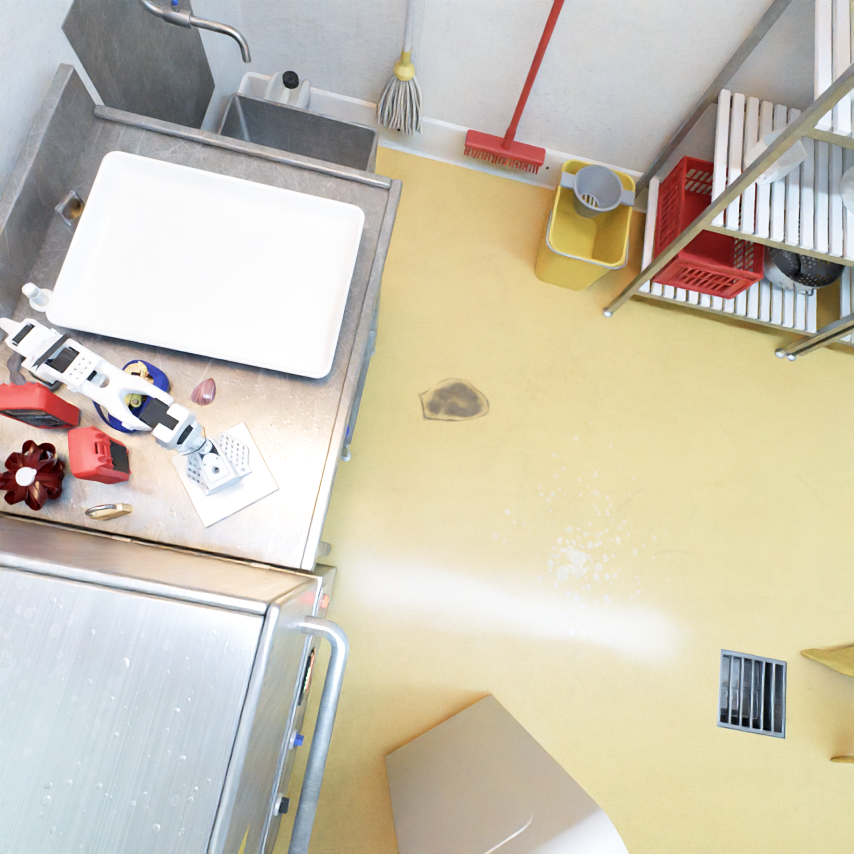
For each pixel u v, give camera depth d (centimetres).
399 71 174.0
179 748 42.6
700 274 183.1
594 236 218.6
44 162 96.6
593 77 174.2
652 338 211.9
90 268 100.4
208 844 41.7
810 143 163.0
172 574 52.2
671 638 186.3
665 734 178.9
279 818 132.5
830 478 207.5
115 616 44.2
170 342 99.1
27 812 40.5
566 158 206.7
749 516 199.9
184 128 108.2
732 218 153.2
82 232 98.1
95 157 105.9
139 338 94.6
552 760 115.9
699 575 192.6
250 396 99.0
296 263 105.7
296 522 94.9
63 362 70.7
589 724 176.7
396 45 176.6
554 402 200.8
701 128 184.6
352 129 179.9
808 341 202.0
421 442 191.3
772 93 167.9
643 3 150.1
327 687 74.0
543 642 180.8
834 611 195.6
